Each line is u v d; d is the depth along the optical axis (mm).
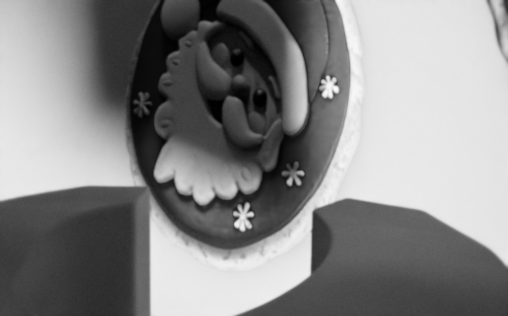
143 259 169
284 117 351
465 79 345
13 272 115
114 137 398
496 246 329
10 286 112
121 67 404
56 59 418
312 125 352
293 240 352
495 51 343
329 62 354
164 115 372
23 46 426
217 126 362
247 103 362
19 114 420
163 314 374
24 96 421
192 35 374
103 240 146
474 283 117
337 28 355
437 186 341
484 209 333
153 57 385
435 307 110
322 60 354
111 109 402
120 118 399
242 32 367
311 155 350
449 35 350
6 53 429
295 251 358
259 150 353
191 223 364
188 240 367
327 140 349
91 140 403
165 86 374
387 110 354
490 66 342
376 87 358
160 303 375
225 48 370
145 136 379
